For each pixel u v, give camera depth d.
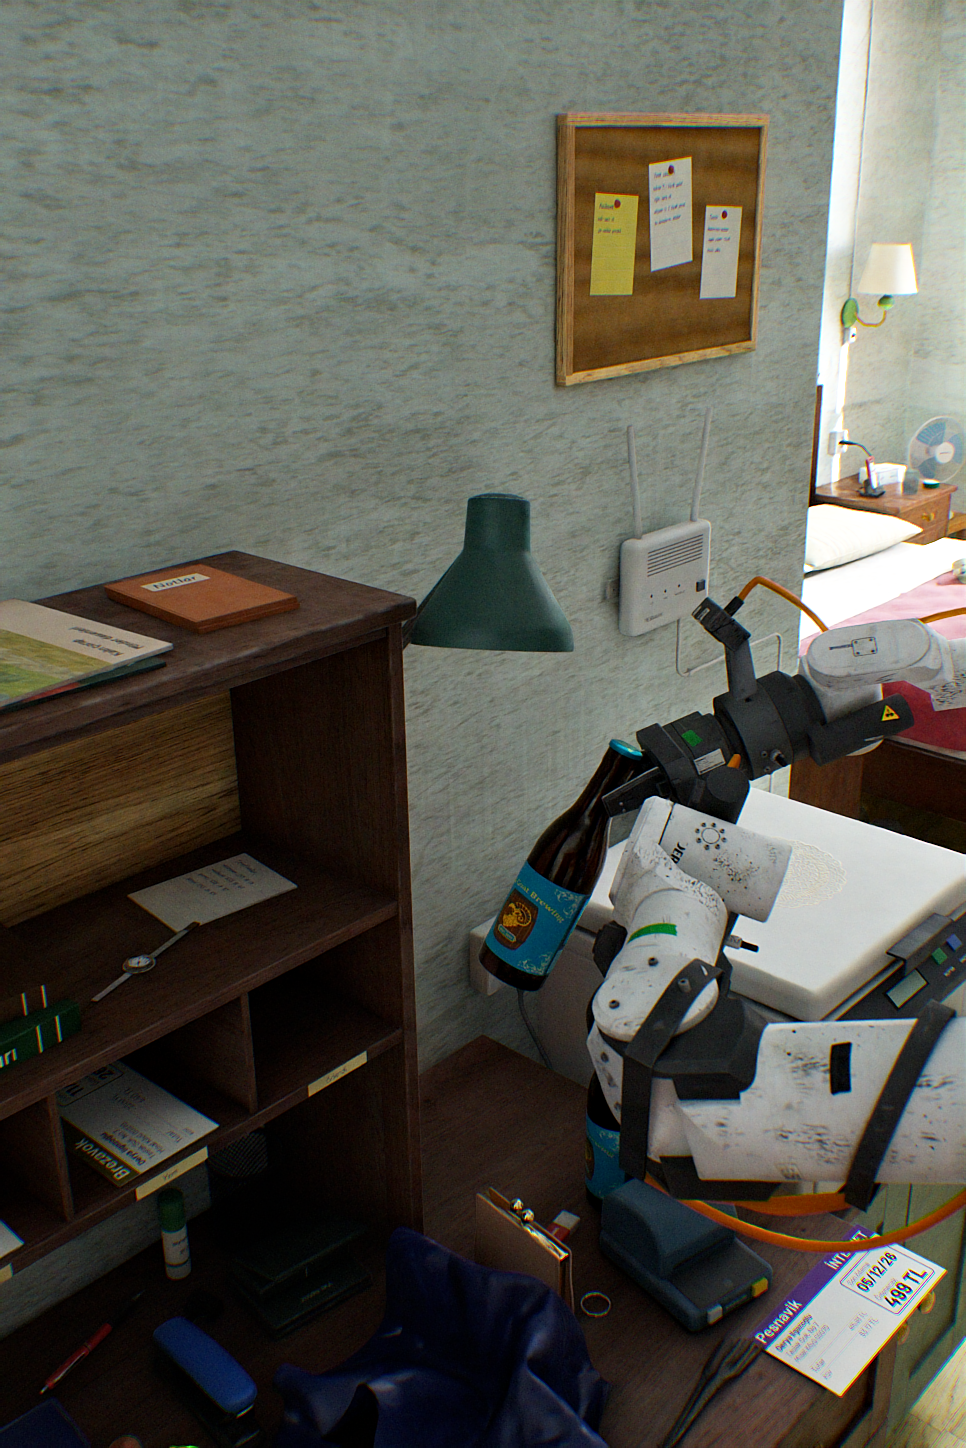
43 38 1.111
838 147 4.997
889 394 5.709
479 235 1.509
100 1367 1.342
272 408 1.362
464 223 1.489
